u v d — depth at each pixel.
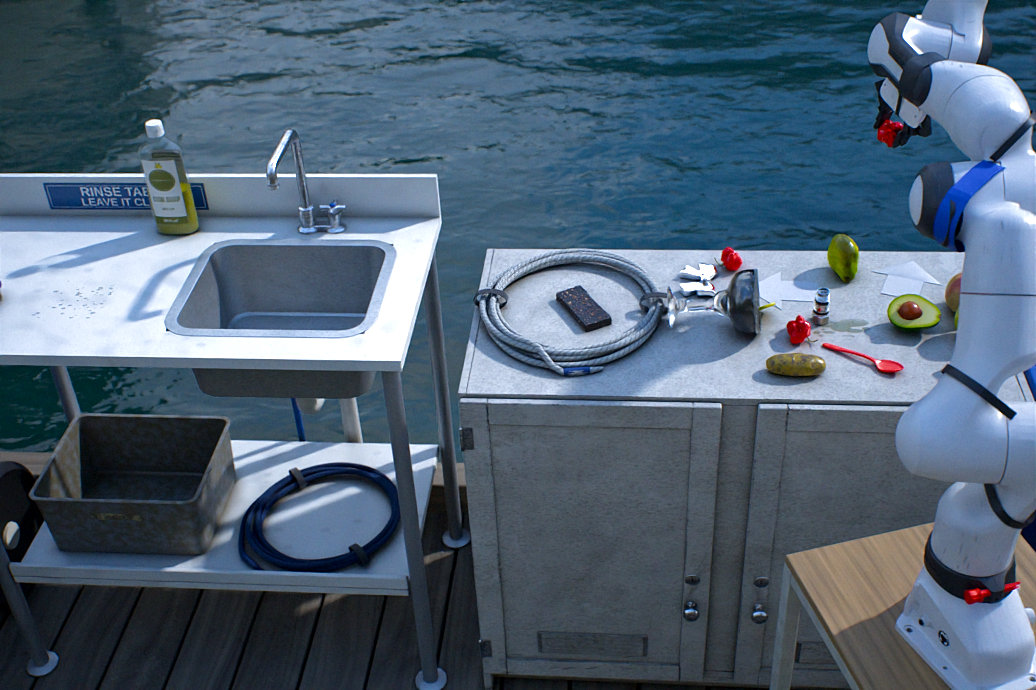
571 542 2.307
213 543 2.592
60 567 2.514
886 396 2.073
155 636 2.776
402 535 2.585
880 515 2.199
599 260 2.427
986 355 1.561
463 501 2.968
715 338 2.230
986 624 1.684
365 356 2.097
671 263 2.441
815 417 2.074
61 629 2.815
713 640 2.450
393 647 2.718
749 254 2.455
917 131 2.170
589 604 2.403
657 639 2.446
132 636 2.779
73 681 2.682
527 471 2.212
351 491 2.703
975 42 1.909
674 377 2.142
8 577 2.543
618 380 2.142
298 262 2.427
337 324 2.454
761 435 2.107
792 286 2.353
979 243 1.572
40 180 2.502
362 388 2.259
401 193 2.445
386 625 2.770
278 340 2.147
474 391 2.136
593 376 2.155
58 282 2.337
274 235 2.442
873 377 2.116
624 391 2.117
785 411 2.072
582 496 2.236
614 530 2.279
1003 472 1.573
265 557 2.514
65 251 2.429
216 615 2.818
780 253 2.453
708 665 2.495
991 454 1.563
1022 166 1.632
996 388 1.561
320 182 2.447
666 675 2.499
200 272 2.339
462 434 2.159
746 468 2.177
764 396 2.088
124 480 2.762
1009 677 1.695
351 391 2.250
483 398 2.131
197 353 2.127
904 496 2.168
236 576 2.481
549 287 2.391
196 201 2.497
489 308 2.294
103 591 2.895
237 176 2.458
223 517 2.655
